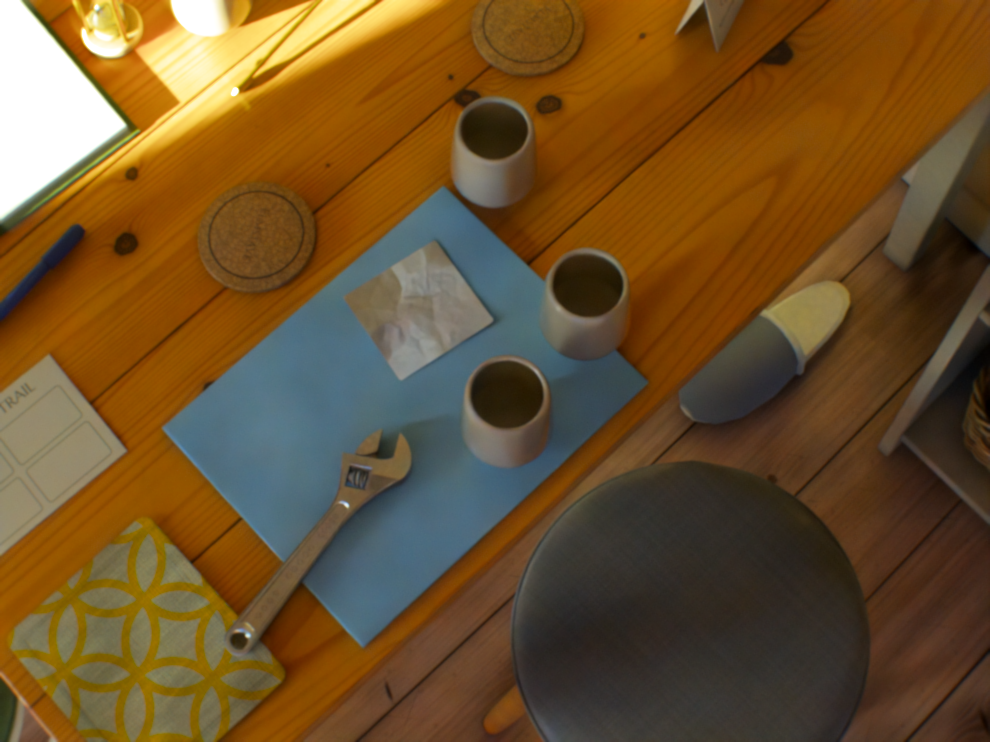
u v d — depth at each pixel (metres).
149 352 1.305
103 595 1.229
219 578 1.237
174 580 1.234
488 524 1.248
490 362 1.204
